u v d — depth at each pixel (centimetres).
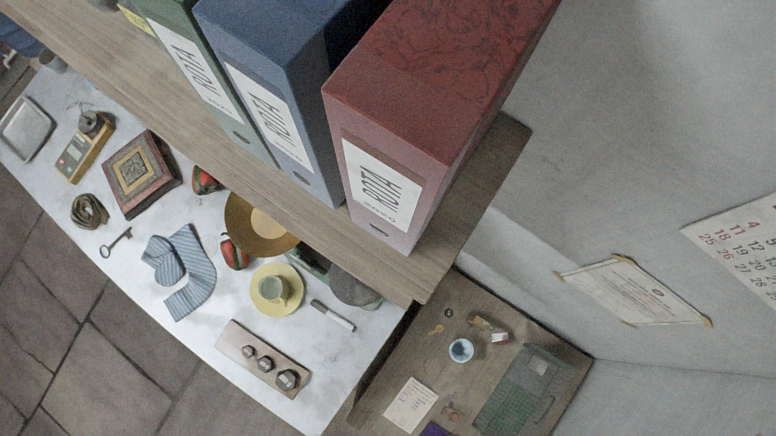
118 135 129.7
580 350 150.3
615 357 128.5
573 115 46.6
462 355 138.7
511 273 117.1
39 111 127.4
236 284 122.0
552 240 80.9
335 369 118.5
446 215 51.2
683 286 62.6
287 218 83.9
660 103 36.4
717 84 29.9
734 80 28.4
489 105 21.6
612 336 110.6
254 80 26.3
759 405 66.4
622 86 38.0
